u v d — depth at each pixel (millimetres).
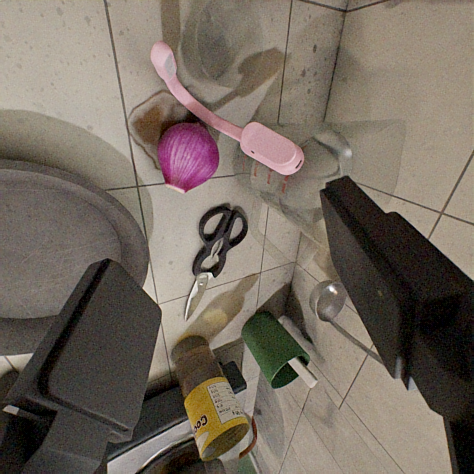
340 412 490
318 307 409
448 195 257
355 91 323
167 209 329
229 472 709
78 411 52
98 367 58
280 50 298
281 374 516
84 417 53
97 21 214
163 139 255
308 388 575
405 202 297
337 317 442
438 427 320
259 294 516
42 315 295
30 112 222
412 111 270
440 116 249
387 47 279
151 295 385
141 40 234
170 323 434
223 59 274
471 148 234
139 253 283
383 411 394
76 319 58
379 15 279
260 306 538
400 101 278
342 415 486
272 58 298
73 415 51
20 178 207
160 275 375
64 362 51
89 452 52
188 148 248
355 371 430
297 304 544
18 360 332
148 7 225
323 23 307
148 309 83
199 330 481
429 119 258
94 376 56
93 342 59
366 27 294
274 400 761
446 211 262
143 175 294
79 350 55
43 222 249
